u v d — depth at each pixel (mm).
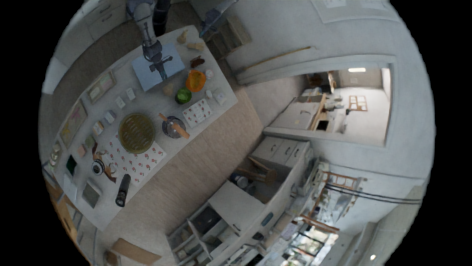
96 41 508
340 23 482
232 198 1513
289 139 1904
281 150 1807
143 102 544
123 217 916
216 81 800
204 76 673
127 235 876
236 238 998
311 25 686
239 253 917
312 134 1573
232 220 1226
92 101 334
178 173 1458
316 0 455
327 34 646
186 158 1517
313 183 1455
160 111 610
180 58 580
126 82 464
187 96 603
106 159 415
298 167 1458
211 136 1713
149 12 188
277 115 2571
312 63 942
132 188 511
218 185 1840
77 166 255
